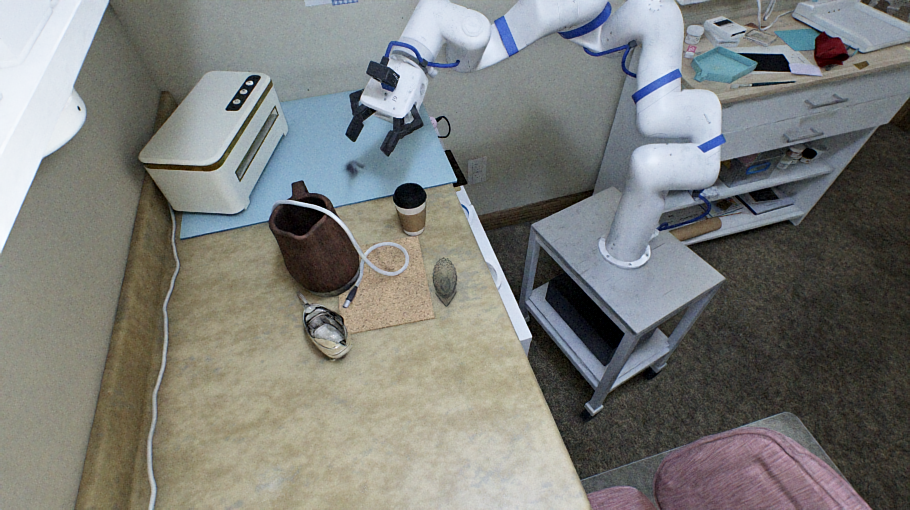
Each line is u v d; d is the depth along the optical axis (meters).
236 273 0.918
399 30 1.246
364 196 1.045
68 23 0.292
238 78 1.084
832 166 1.733
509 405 0.740
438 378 0.771
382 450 0.699
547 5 0.871
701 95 0.921
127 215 0.877
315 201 0.808
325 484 0.671
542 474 0.674
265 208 1.025
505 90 1.481
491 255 1.091
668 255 1.160
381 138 1.180
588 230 1.218
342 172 1.098
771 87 1.254
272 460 0.693
